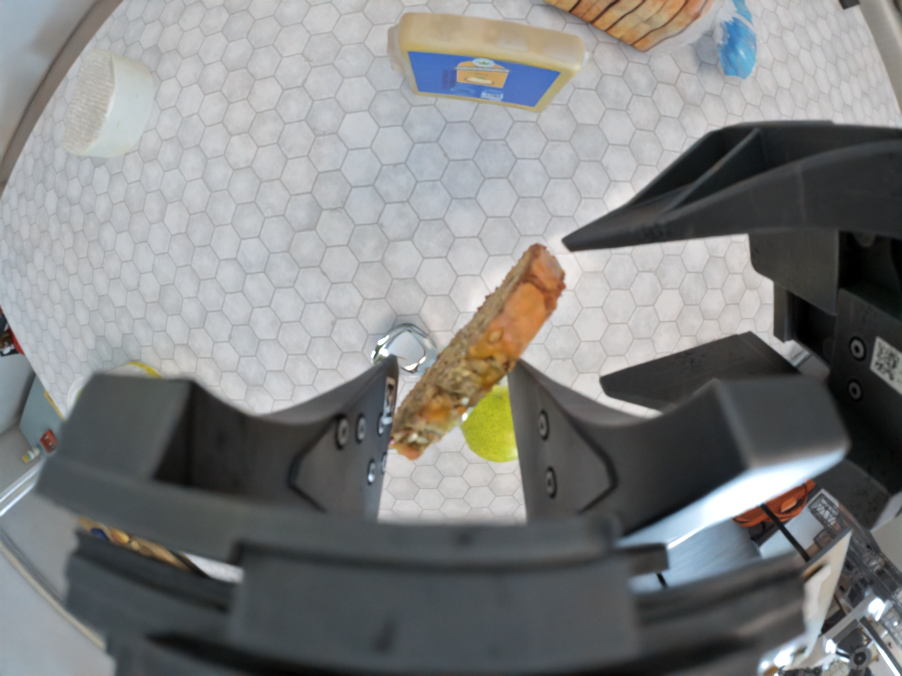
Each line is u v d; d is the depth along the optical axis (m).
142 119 0.281
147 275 0.349
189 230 0.335
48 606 0.701
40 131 0.277
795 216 0.061
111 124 0.244
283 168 0.318
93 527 1.035
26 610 0.601
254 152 0.312
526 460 0.114
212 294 0.358
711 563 1.693
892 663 0.465
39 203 0.311
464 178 0.323
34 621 0.604
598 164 0.316
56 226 0.324
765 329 0.366
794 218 0.061
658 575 1.137
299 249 0.344
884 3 0.211
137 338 0.374
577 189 0.324
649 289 0.354
